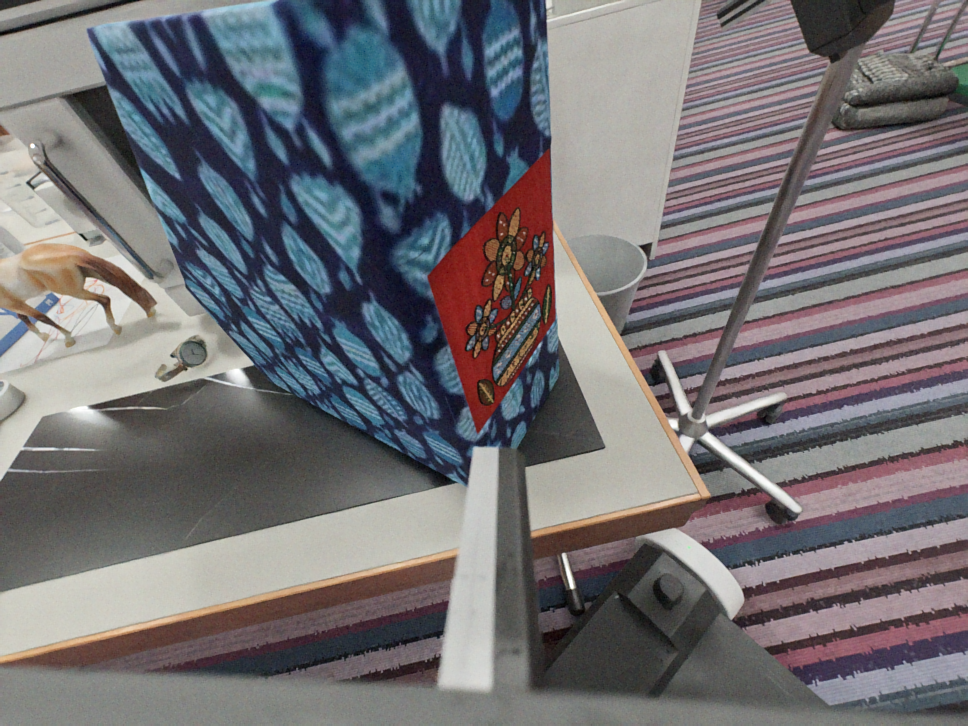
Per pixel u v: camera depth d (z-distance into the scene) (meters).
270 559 0.325
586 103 1.148
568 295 0.459
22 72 0.338
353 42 0.115
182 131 0.171
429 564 0.309
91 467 0.415
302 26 0.107
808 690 0.637
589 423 0.350
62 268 0.477
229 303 0.315
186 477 0.387
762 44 2.775
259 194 0.174
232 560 0.330
